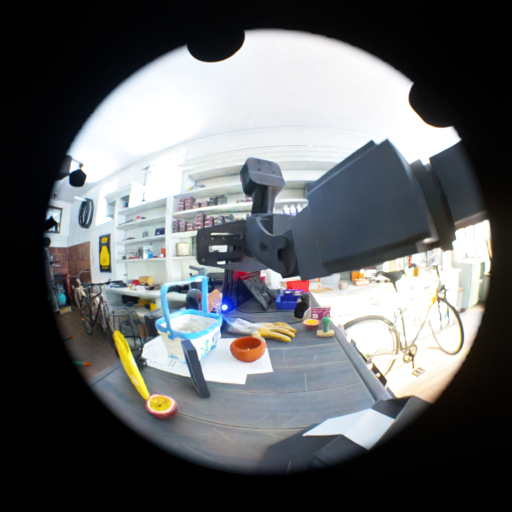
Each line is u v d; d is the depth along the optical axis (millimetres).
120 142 1487
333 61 766
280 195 1996
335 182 57
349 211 53
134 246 2147
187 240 2075
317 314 689
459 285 1554
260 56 785
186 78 906
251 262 225
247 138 2043
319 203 65
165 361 359
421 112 439
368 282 1489
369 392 222
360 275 1611
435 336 1100
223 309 825
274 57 801
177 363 362
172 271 1813
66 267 2258
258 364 393
